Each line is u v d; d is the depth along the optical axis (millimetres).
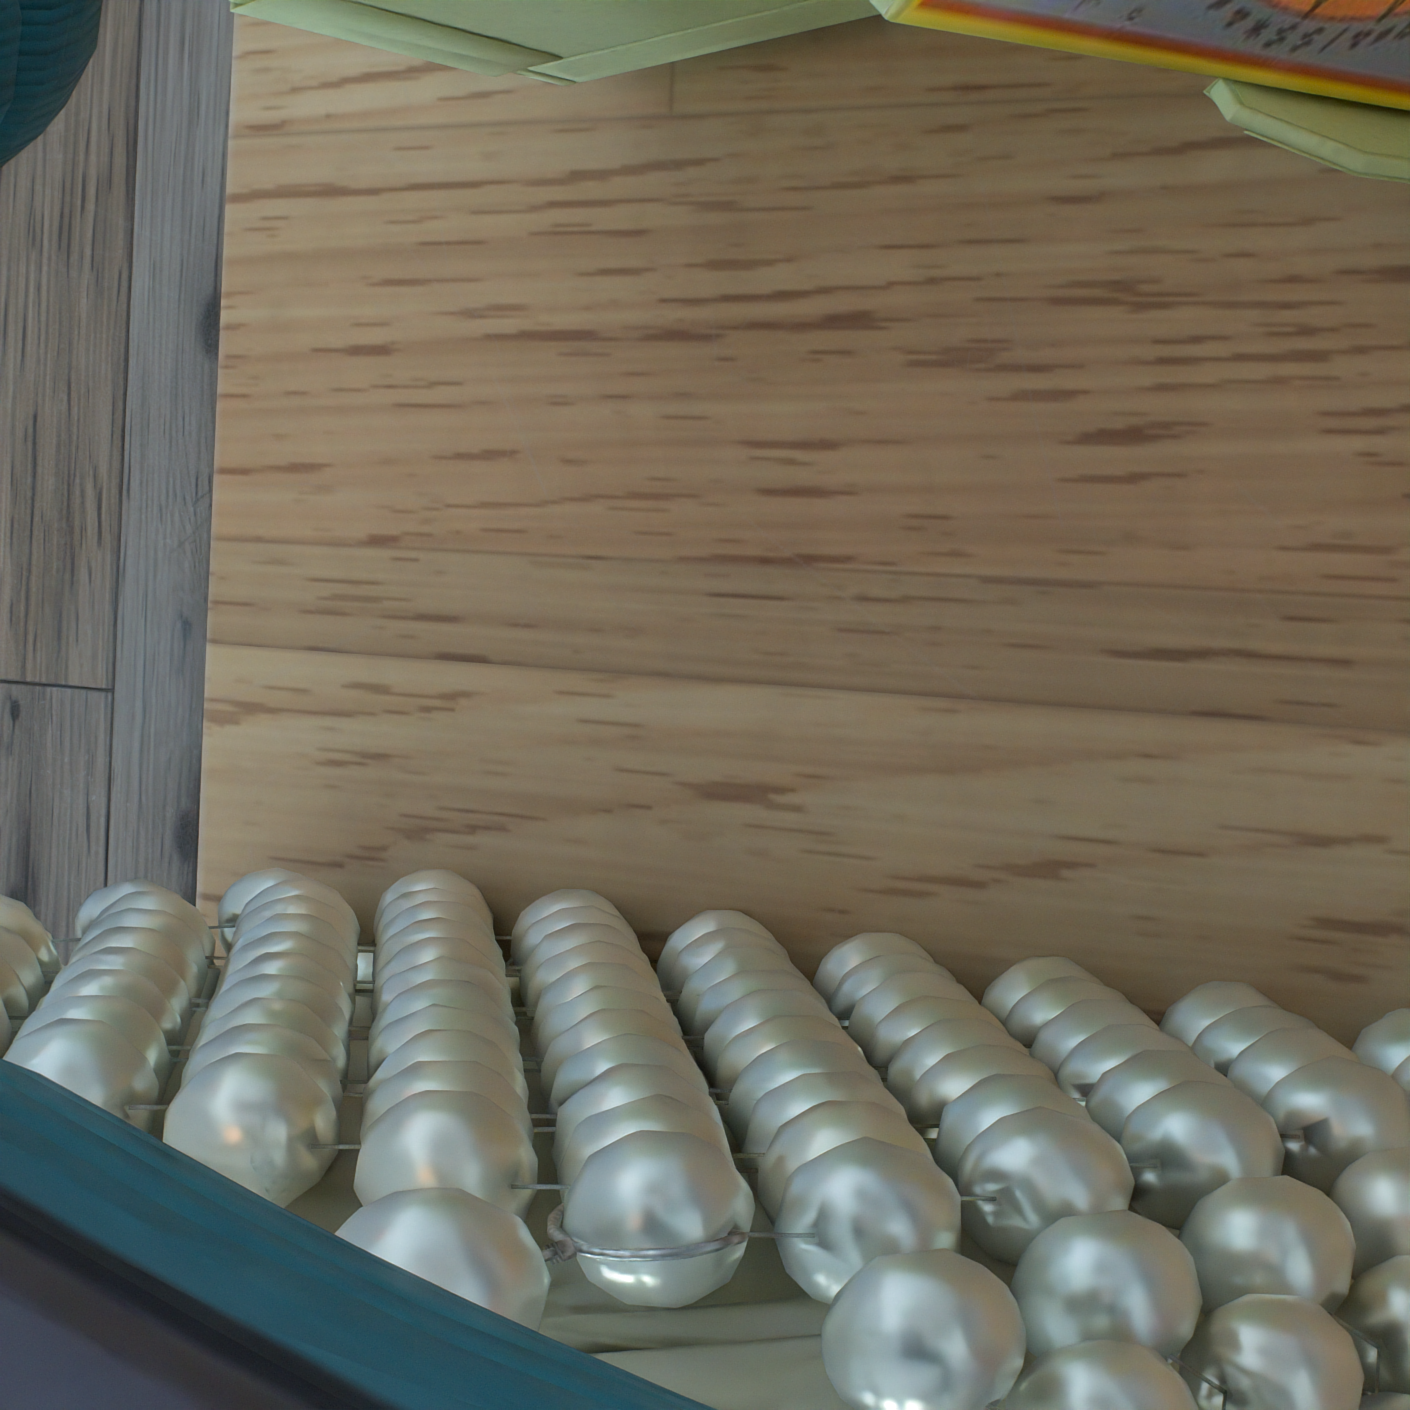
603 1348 247
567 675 372
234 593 400
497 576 377
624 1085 255
